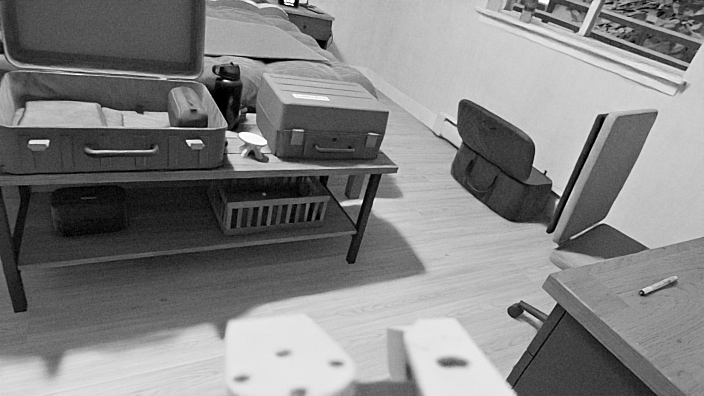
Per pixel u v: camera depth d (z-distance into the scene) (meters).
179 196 1.577
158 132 1.077
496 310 1.718
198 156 1.170
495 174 2.413
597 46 2.387
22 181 0.991
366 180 2.421
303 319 0.074
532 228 2.408
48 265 1.169
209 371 1.190
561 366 0.660
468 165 2.556
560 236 1.303
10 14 1.164
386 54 3.976
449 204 2.414
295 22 3.269
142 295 1.358
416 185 2.520
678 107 1.951
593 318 0.600
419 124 3.506
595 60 2.268
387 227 2.053
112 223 1.307
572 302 0.627
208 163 1.197
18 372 1.054
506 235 2.267
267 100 1.399
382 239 1.956
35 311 1.212
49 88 1.220
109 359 1.146
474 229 2.239
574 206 1.255
